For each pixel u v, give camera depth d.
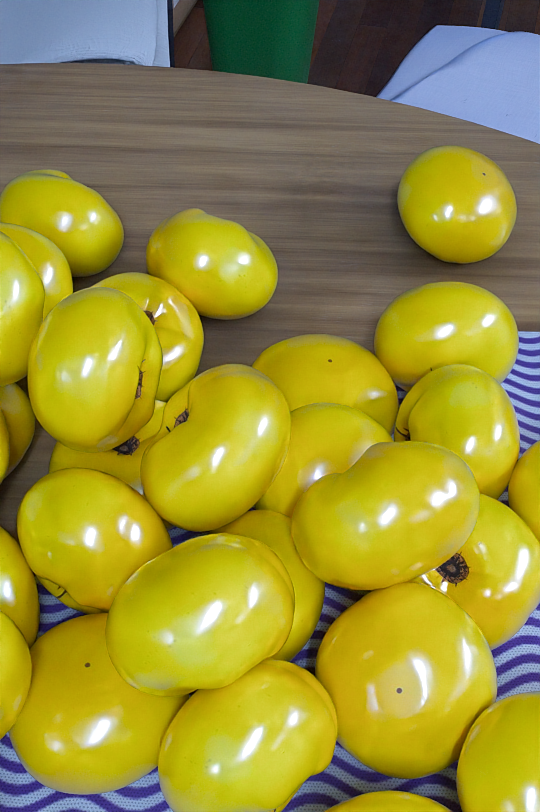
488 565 0.702
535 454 0.755
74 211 0.899
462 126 1.123
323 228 1.019
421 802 0.606
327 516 0.640
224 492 0.680
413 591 0.665
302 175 1.067
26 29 1.594
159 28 1.769
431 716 0.641
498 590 0.697
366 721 0.648
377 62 2.628
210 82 1.163
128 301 0.726
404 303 0.827
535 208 1.043
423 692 0.641
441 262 0.993
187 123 1.116
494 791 0.599
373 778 0.686
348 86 2.561
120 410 0.711
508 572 0.702
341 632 0.664
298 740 0.604
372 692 0.646
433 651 0.645
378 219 1.028
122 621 0.600
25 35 1.584
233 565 0.594
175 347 0.841
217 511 0.687
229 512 0.691
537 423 0.873
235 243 0.876
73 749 0.636
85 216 0.902
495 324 0.821
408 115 1.133
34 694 0.650
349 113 1.133
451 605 0.665
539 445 0.762
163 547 0.690
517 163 1.086
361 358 0.822
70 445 0.727
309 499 0.655
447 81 1.697
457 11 2.781
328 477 0.665
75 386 0.693
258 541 0.630
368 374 0.814
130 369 0.705
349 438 0.742
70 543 0.666
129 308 0.720
